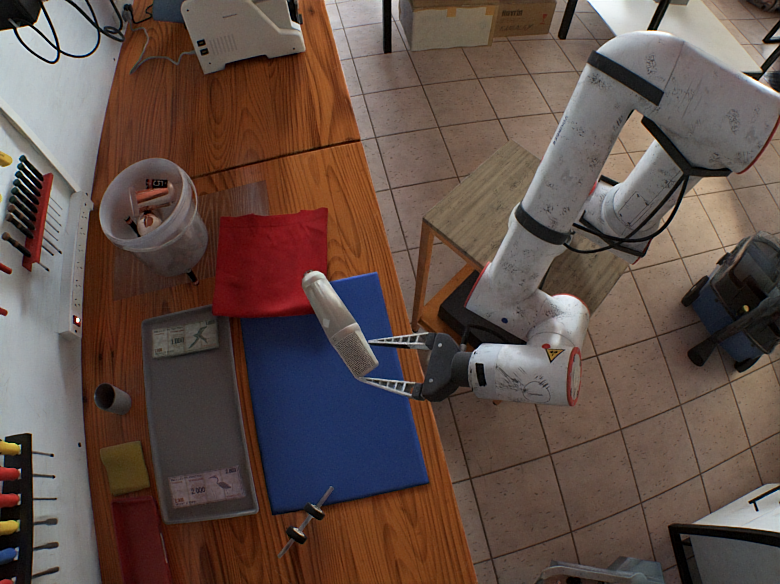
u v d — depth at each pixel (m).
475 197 1.085
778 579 1.001
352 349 0.770
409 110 2.211
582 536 1.479
